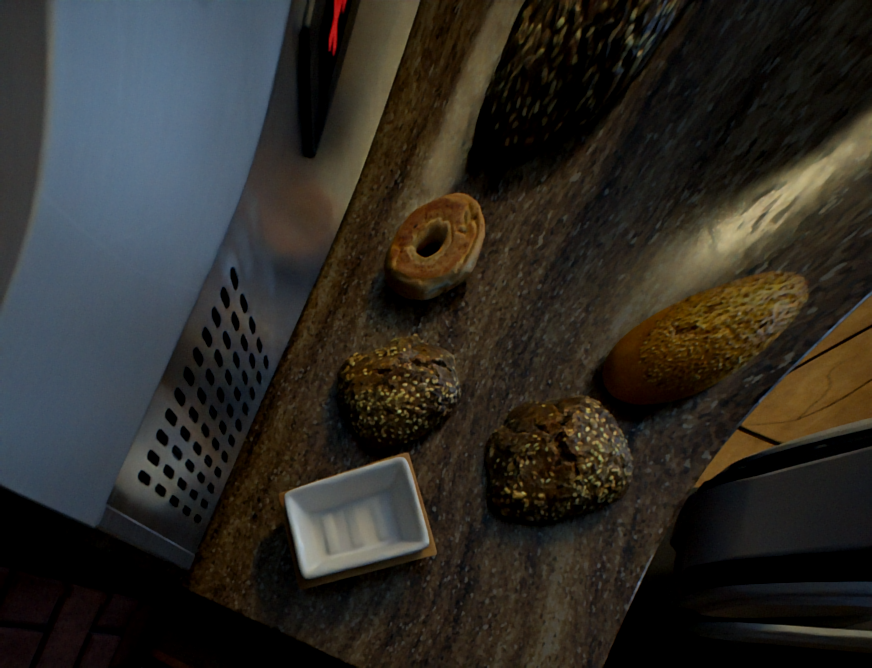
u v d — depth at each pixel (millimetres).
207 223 256
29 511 548
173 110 229
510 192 447
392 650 426
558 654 391
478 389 432
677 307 375
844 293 384
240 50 250
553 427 377
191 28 231
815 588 553
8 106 199
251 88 258
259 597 464
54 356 217
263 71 261
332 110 332
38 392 217
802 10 416
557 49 419
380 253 473
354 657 434
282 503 431
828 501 545
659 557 988
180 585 488
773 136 408
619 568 387
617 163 428
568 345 417
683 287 403
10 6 198
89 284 218
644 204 419
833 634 795
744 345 363
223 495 487
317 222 365
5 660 345
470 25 473
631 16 412
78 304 217
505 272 439
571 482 371
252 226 291
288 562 461
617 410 401
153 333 253
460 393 421
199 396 342
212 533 485
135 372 253
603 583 389
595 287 418
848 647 821
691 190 413
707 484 626
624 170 426
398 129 482
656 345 371
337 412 465
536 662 395
